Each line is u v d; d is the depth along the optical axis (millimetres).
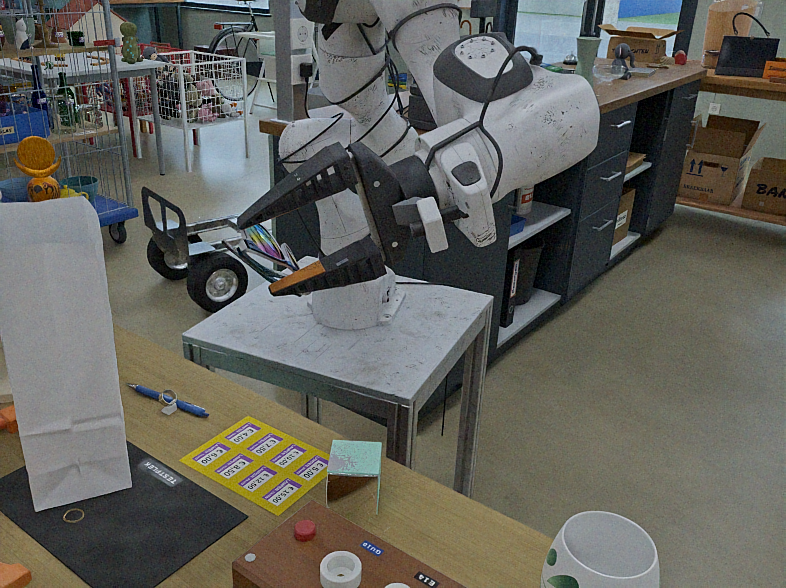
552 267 3026
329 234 1324
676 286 3473
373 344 1329
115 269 3420
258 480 780
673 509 2029
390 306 1456
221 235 3886
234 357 1306
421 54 875
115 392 707
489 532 722
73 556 672
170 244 2998
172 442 837
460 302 1507
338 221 1303
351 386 1210
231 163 5241
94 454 726
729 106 5994
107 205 3510
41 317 657
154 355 1017
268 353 1285
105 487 747
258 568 625
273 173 2267
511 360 2764
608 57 4238
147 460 802
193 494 755
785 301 3358
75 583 646
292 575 620
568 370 2710
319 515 688
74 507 731
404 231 686
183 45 9731
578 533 631
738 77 3863
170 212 4201
